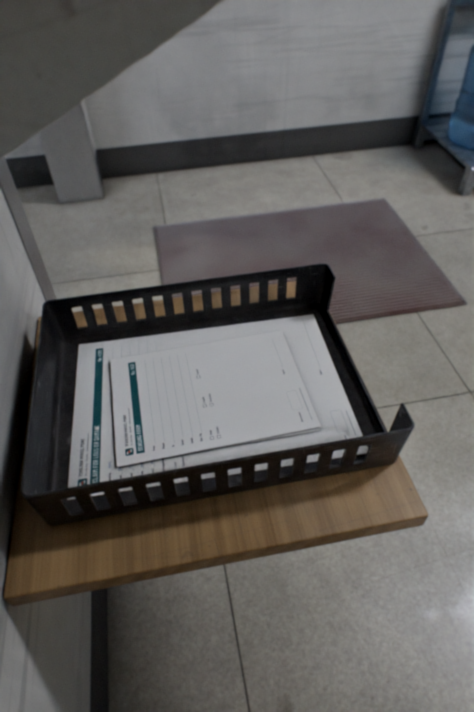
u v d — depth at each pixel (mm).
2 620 410
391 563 845
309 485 475
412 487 471
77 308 1323
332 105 1779
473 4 1626
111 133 1709
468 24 1668
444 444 1004
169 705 716
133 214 1643
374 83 1750
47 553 437
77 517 447
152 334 619
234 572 841
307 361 580
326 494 469
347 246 1475
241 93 1693
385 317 1267
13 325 555
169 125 1726
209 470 426
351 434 508
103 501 465
